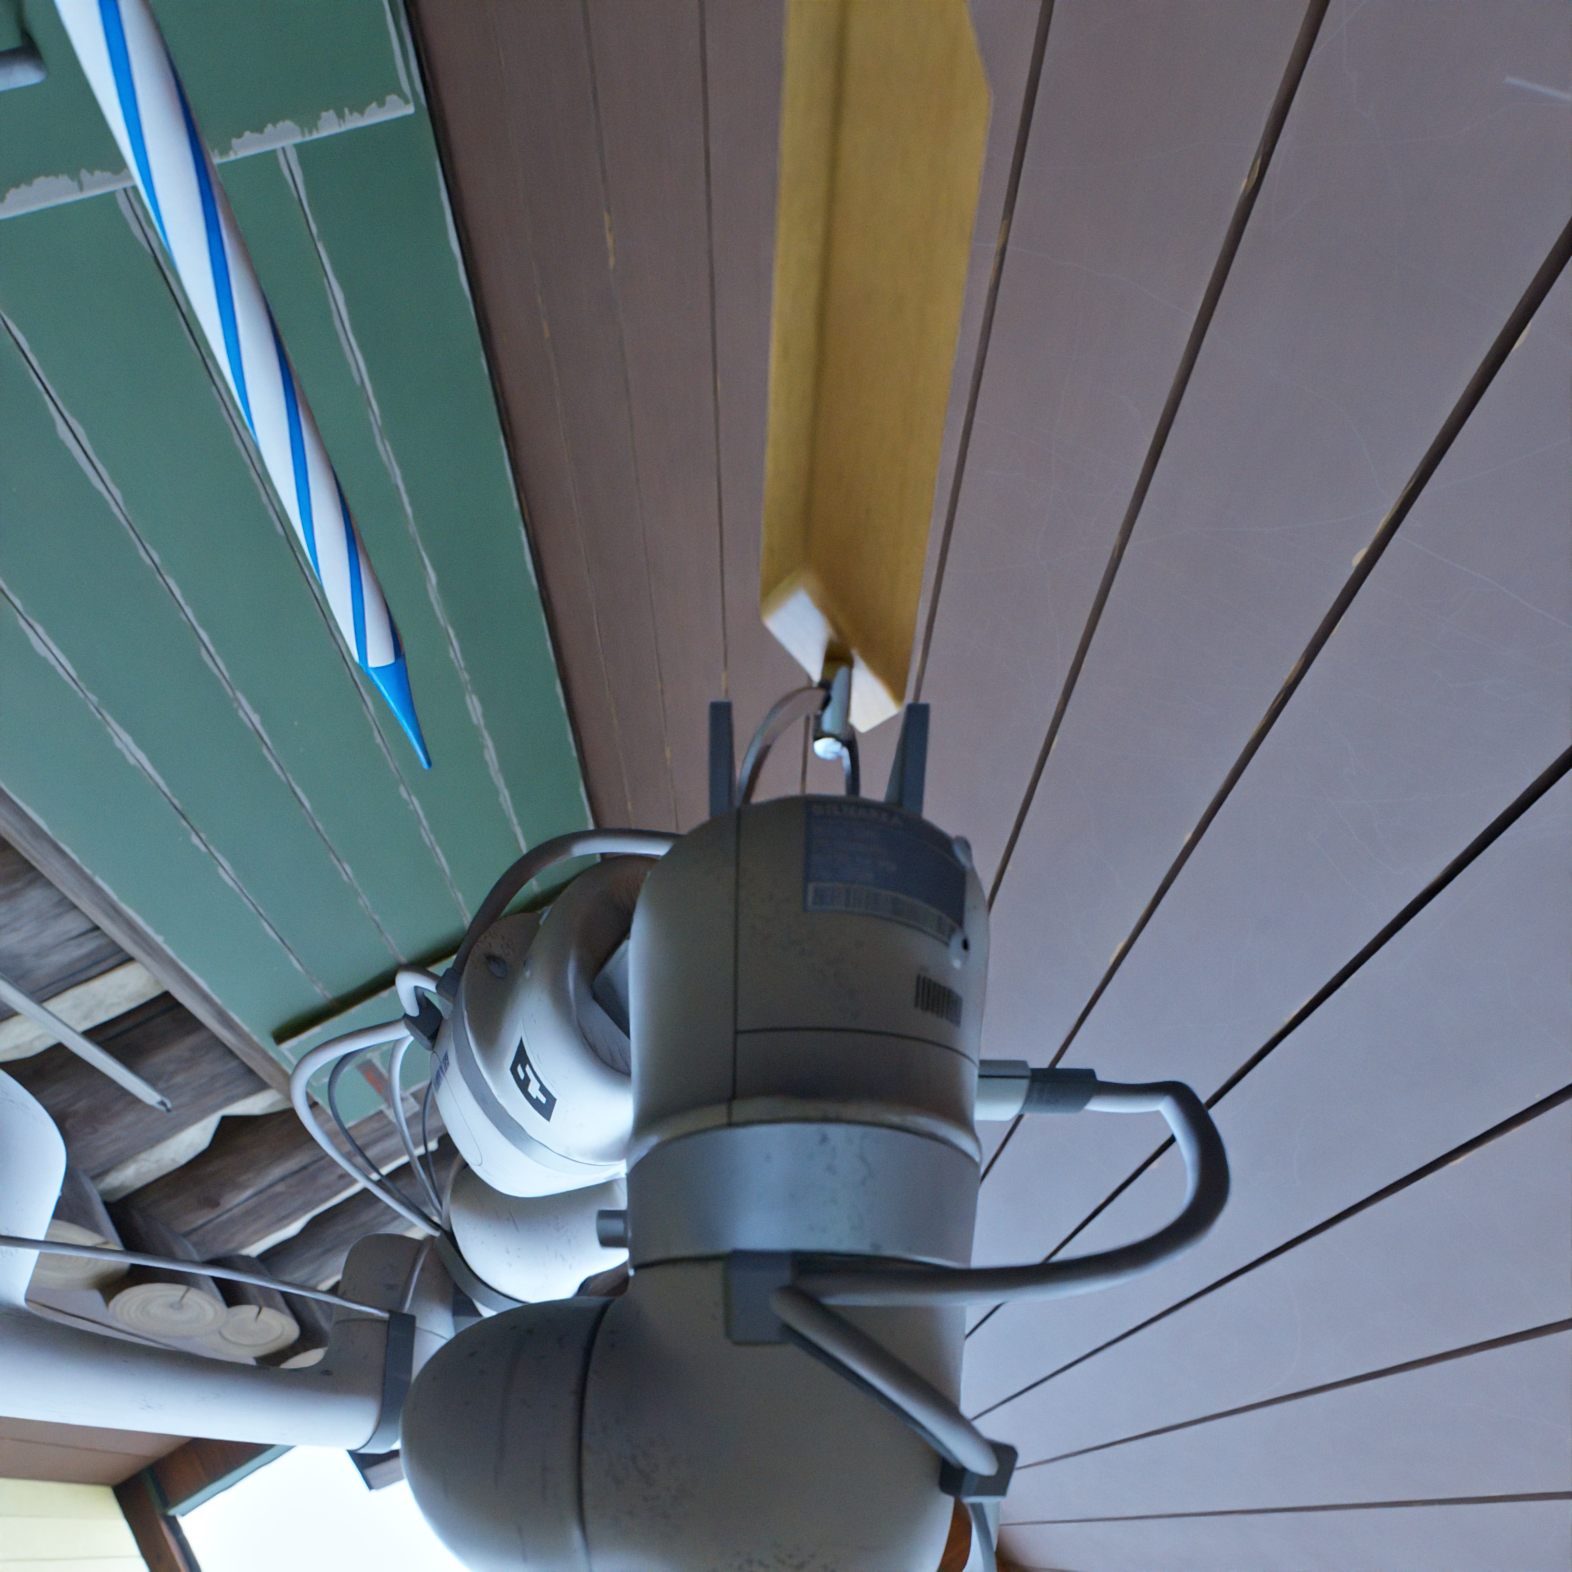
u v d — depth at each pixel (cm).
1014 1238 62.9
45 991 66.3
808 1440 8.2
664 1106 8.9
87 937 64.2
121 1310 82.6
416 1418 8.7
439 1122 105.7
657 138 32.0
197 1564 144.1
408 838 68.9
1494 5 16.1
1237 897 31.6
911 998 8.2
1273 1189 39.0
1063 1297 62.3
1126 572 27.8
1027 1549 115.8
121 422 41.6
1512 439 19.2
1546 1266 30.5
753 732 50.6
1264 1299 44.2
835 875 7.6
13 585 43.8
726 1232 7.8
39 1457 121.8
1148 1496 71.7
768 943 7.9
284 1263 112.8
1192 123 20.3
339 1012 77.9
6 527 42.0
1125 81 20.8
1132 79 20.6
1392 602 22.7
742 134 29.3
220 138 36.2
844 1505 8.5
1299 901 29.7
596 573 54.1
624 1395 8.5
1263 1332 45.9
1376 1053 30.8
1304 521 23.2
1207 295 22.0
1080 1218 53.9
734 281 33.0
